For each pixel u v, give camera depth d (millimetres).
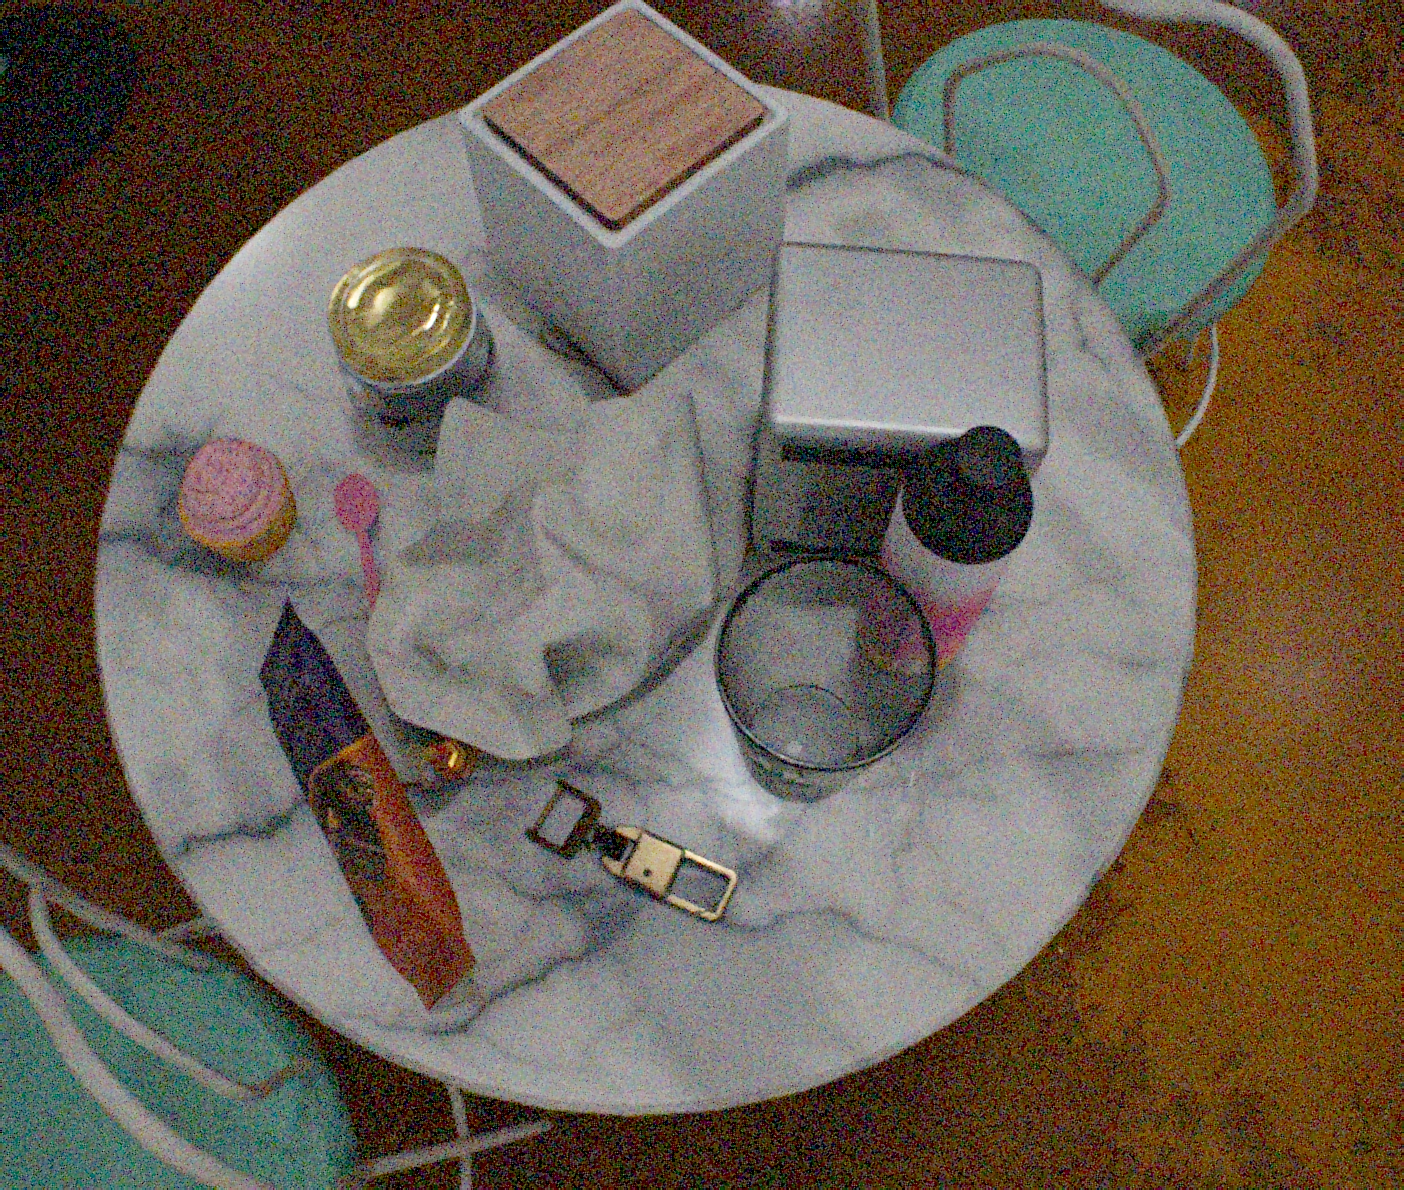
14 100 1657
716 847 617
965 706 639
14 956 517
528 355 709
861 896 608
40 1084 822
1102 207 1056
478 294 723
